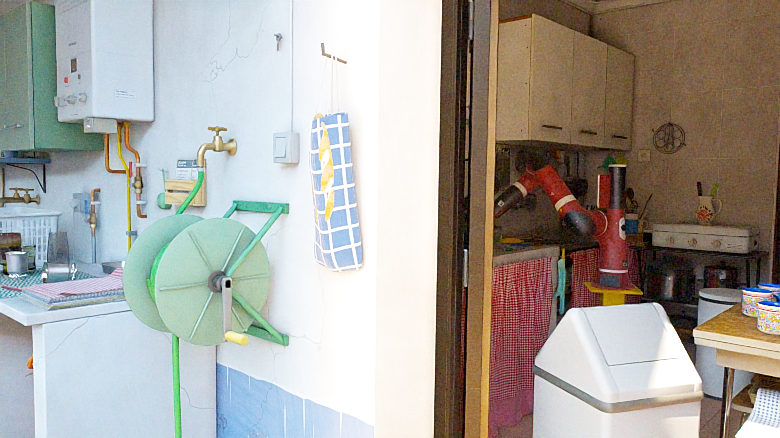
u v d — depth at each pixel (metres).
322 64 1.582
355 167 1.514
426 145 1.594
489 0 1.629
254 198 1.816
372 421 1.510
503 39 3.522
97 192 2.607
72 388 1.665
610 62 4.163
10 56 2.452
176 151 2.125
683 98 4.258
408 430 1.606
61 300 1.641
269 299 1.785
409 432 1.609
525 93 3.439
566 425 1.807
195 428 1.951
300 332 1.691
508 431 2.942
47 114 2.373
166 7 2.132
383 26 1.450
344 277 1.558
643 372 1.710
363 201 1.499
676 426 1.724
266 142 1.763
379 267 1.487
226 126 1.903
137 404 1.804
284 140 1.642
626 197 4.560
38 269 2.304
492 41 1.794
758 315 1.913
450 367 1.640
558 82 3.634
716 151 4.129
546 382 1.905
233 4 1.849
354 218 1.485
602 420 1.654
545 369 1.909
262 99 1.768
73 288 1.743
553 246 3.456
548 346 1.892
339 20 1.532
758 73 3.941
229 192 1.907
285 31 1.682
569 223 2.910
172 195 2.055
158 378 1.848
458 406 1.699
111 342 1.736
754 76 3.957
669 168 4.341
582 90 3.875
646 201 4.461
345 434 1.580
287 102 1.689
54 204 2.968
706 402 3.367
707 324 2.004
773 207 3.912
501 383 3.031
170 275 1.493
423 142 1.584
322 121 1.453
